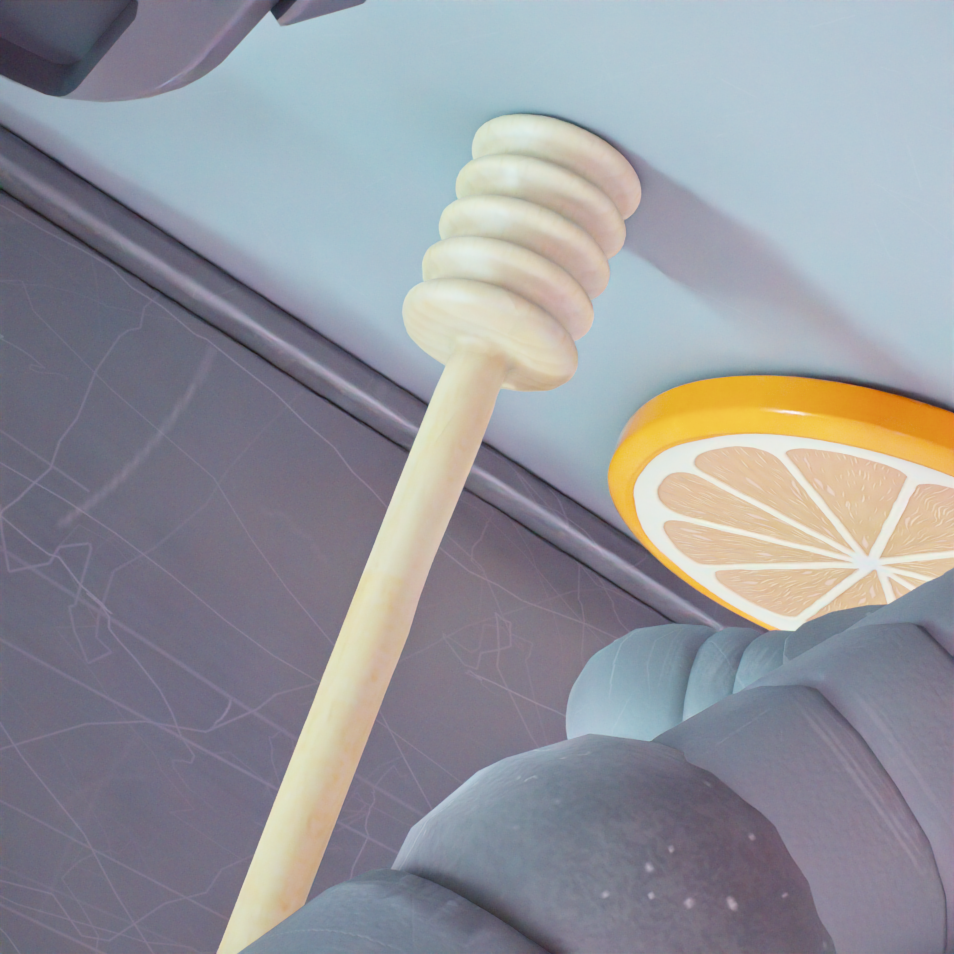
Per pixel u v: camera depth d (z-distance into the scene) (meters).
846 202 0.260
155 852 0.321
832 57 0.237
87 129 0.310
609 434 0.338
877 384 0.296
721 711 0.113
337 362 0.341
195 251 0.332
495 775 0.109
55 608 0.317
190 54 0.110
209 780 0.327
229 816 0.328
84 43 0.113
